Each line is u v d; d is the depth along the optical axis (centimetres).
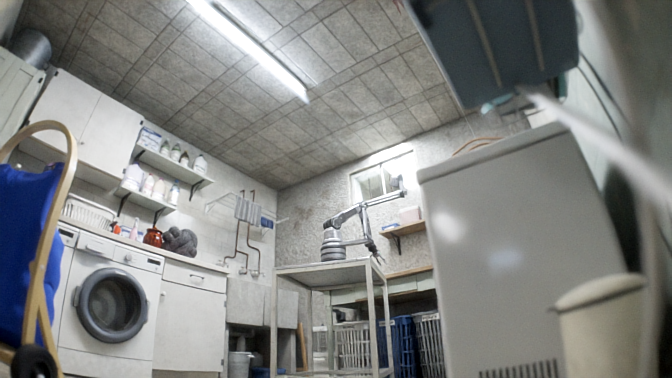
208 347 200.7
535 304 71.3
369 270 163.3
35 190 79.9
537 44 61.7
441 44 64.8
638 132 21.3
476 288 82.5
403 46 227.1
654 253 22.9
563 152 81.1
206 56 225.1
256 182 390.9
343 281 211.7
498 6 55.4
